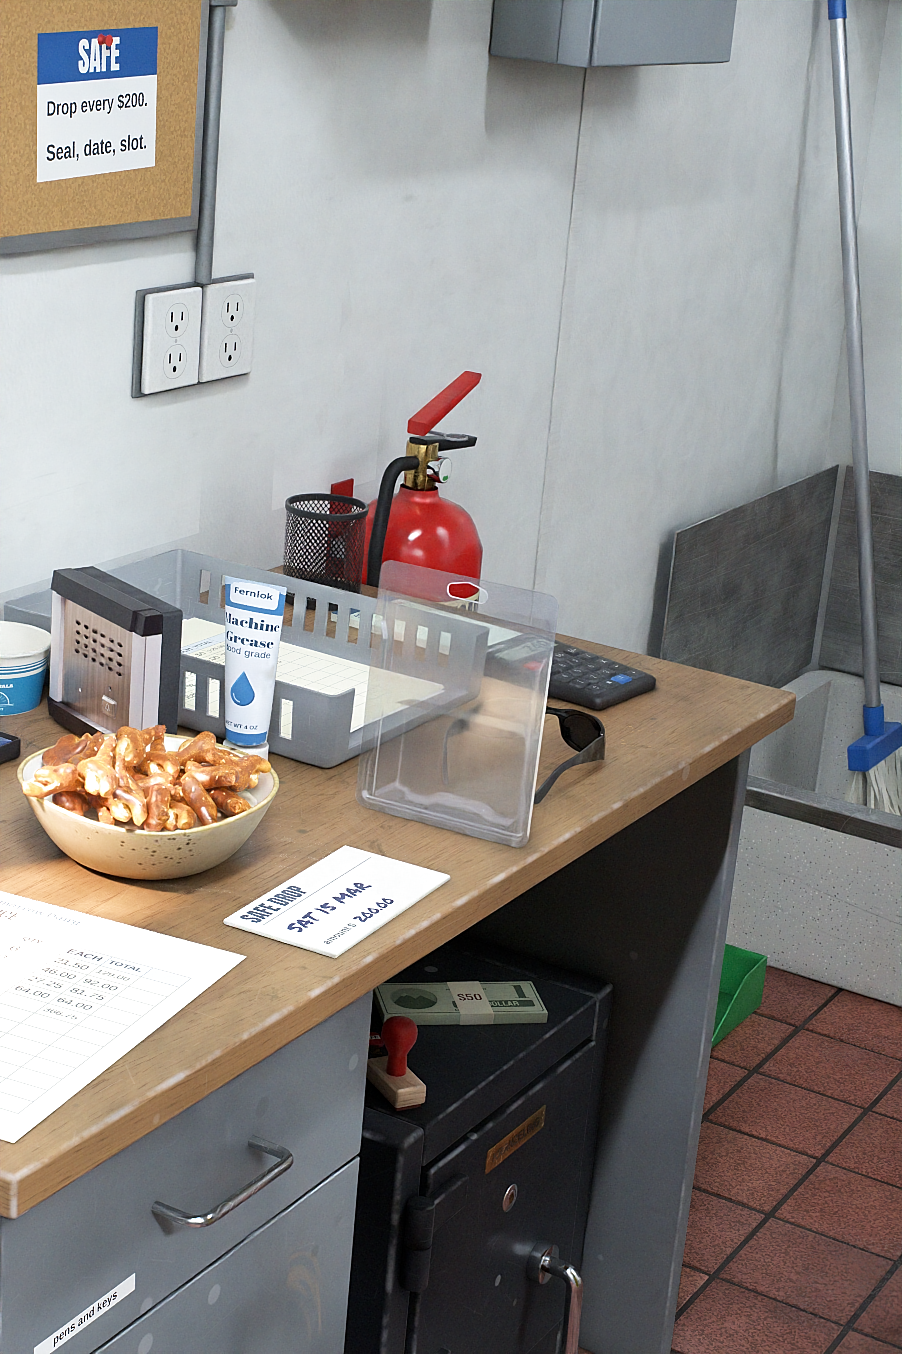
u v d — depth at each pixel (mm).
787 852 3281
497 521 2834
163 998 1463
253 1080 1500
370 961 1549
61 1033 1408
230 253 2226
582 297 2892
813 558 3759
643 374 3100
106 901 1596
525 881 1733
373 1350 2019
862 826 3211
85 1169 1308
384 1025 2006
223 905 1606
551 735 1993
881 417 3717
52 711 1923
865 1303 2546
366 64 2353
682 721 2057
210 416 2260
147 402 2167
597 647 2243
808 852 3264
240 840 1640
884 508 3739
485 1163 2092
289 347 2351
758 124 3236
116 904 1593
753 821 3297
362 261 2433
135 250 2099
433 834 1760
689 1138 2286
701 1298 2523
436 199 2533
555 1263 2230
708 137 3103
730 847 2190
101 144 1997
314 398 2414
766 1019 3181
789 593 3700
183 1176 1452
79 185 1985
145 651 1801
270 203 2264
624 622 3235
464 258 2615
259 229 2258
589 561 3089
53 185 1956
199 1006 1459
